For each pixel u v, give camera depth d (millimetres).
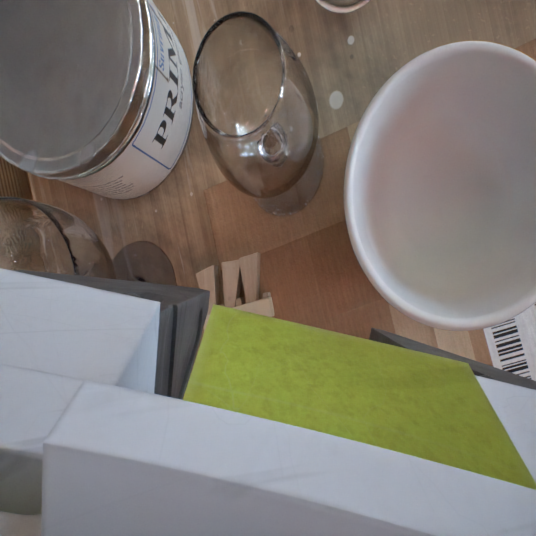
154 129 326
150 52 296
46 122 297
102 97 290
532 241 292
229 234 372
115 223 396
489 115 310
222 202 374
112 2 290
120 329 66
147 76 295
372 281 282
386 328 347
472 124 321
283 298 362
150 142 330
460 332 337
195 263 381
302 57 367
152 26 307
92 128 291
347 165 286
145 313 71
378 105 284
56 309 68
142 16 287
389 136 323
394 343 114
